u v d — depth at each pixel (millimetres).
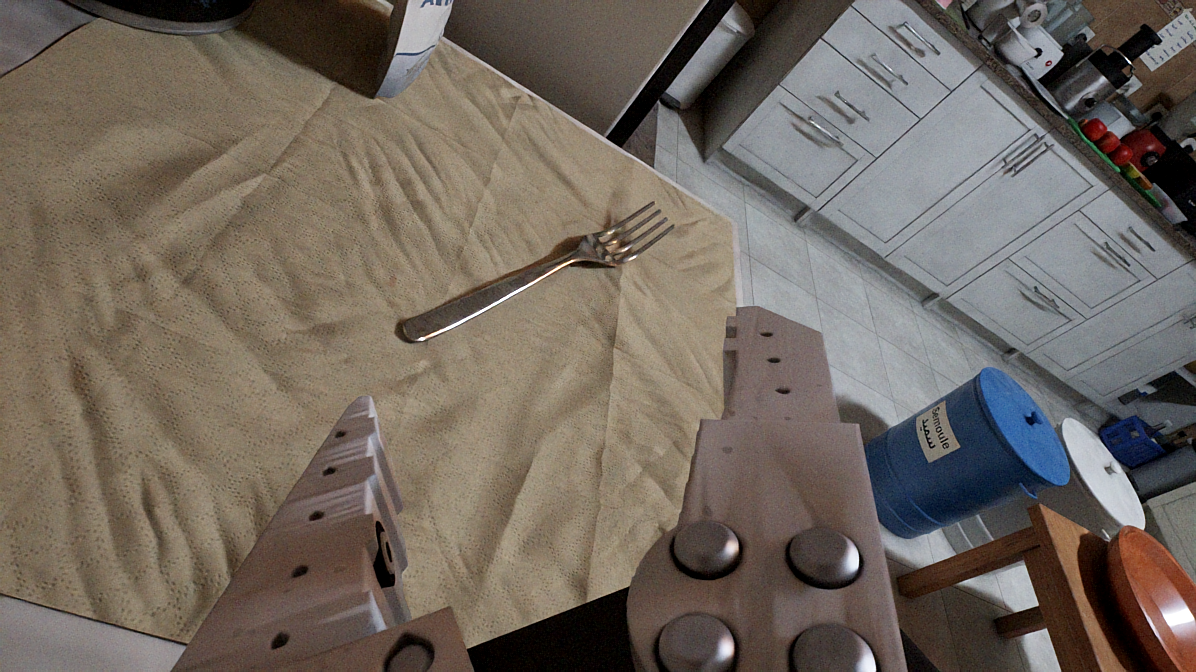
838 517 60
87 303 215
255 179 281
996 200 2596
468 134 380
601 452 305
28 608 168
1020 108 2310
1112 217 2598
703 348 395
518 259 344
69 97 252
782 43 2451
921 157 2489
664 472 322
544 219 377
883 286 2925
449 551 240
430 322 287
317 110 324
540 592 251
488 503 259
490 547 250
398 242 307
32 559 173
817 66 2265
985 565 1639
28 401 192
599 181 432
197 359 226
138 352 217
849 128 2420
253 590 74
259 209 272
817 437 70
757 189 2706
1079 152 2411
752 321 121
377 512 92
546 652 59
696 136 2690
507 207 364
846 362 2352
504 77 440
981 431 1689
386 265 293
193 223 253
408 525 236
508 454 277
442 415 269
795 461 67
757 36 2708
